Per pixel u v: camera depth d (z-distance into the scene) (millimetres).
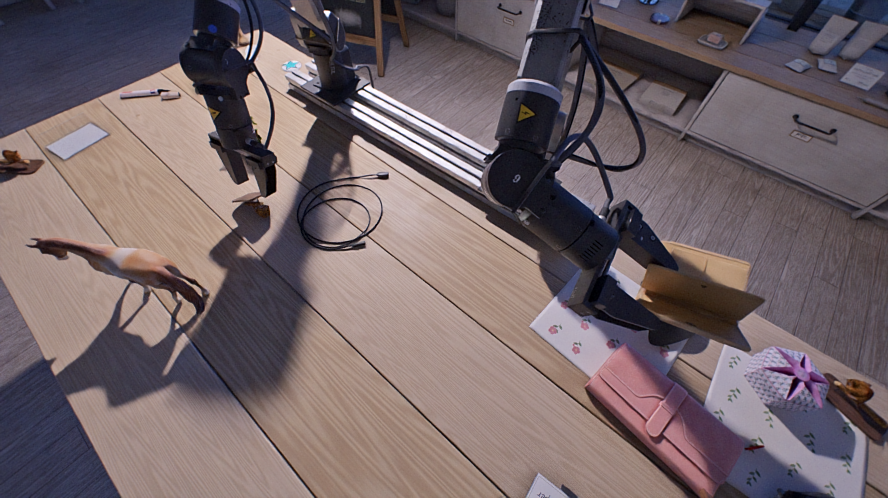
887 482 489
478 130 2022
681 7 1775
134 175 794
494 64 2403
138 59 2389
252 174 799
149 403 534
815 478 491
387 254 686
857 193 1619
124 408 530
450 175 782
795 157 1685
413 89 2234
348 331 600
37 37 2532
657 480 488
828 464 500
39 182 779
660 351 586
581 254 369
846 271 1531
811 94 1498
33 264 665
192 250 686
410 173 807
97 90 2191
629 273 668
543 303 633
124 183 780
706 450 480
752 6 1646
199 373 559
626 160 1899
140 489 476
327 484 481
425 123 853
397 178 798
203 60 515
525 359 578
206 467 490
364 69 2352
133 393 542
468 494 477
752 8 1650
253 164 607
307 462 495
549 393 549
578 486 483
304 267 668
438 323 609
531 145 353
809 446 512
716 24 1818
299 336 594
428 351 582
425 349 584
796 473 493
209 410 530
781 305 1439
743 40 1689
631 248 408
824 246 1603
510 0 2101
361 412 531
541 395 547
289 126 893
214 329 599
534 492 464
